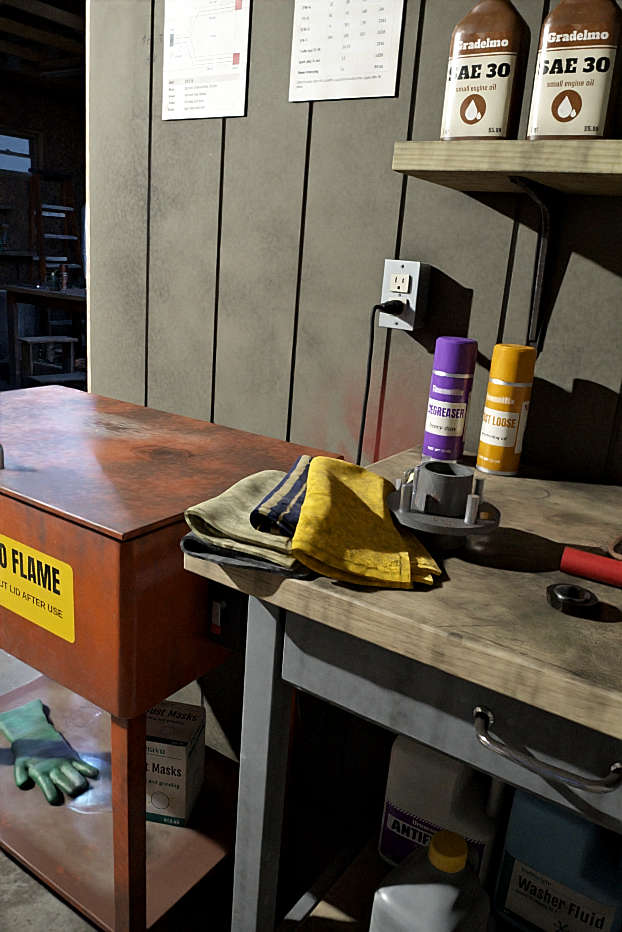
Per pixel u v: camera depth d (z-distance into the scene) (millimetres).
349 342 1324
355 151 1240
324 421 1391
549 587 690
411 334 1252
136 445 1209
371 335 1139
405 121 1179
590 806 632
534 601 688
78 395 1555
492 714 667
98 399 1531
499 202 1122
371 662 736
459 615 649
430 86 1144
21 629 1021
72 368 5184
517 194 1104
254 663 833
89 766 1444
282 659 827
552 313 1112
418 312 1198
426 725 713
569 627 642
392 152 1203
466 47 959
